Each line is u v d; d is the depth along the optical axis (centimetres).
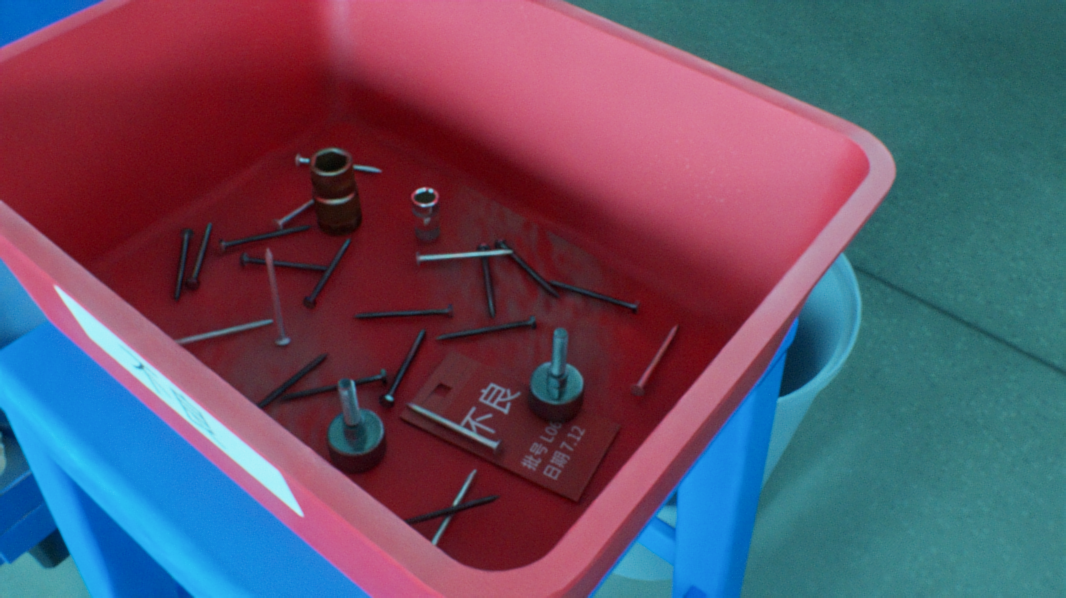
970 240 114.1
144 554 50.0
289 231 43.5
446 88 44.8
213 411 23.7
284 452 22.9
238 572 32.3
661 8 151.2
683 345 39.9
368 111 49.5
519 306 41.1
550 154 42.6
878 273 109.5
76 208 39.9
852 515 86.6
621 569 80.0
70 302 31.4
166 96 41.3
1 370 38.2
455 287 41.8
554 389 36.0
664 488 31.6
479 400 37.2
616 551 30.5
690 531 55.7
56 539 75.4
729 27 147.7
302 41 46.4
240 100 44.8
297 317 40.3
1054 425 94.5
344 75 48.7
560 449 35.7
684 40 144.5
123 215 42.0
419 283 41.9
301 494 26.6
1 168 36.4
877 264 110.5
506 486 34.7
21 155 36.9
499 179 45.7
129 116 40.2
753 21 149.4
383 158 48.1
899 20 151.6
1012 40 148.8
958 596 81.0
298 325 40.0
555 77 40.1
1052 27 152.5
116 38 38.2
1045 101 136.7
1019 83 139.8
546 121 41.7
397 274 42.3
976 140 128.9
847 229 29.4
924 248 112.8
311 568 32.5
